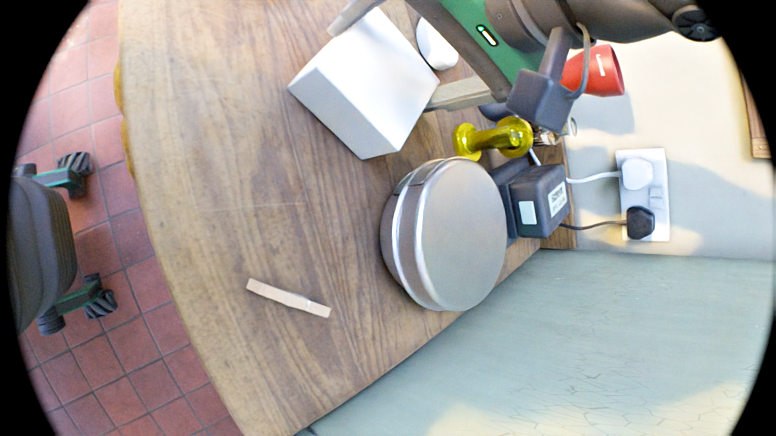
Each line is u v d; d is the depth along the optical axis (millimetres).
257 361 260
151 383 870
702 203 353
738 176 290
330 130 299
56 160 633
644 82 363
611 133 437
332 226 306
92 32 629
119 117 774
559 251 565
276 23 252
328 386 307
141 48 177
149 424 843
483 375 321
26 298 287
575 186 518
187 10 195
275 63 257
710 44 251
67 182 539
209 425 1002
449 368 348
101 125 733
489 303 462
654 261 417
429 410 293
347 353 321
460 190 310
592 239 524
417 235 278
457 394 305
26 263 292
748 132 255
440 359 369
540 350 331
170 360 925
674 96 335
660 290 345
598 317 348
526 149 382
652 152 389
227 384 241
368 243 333
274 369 270
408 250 285
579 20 129
